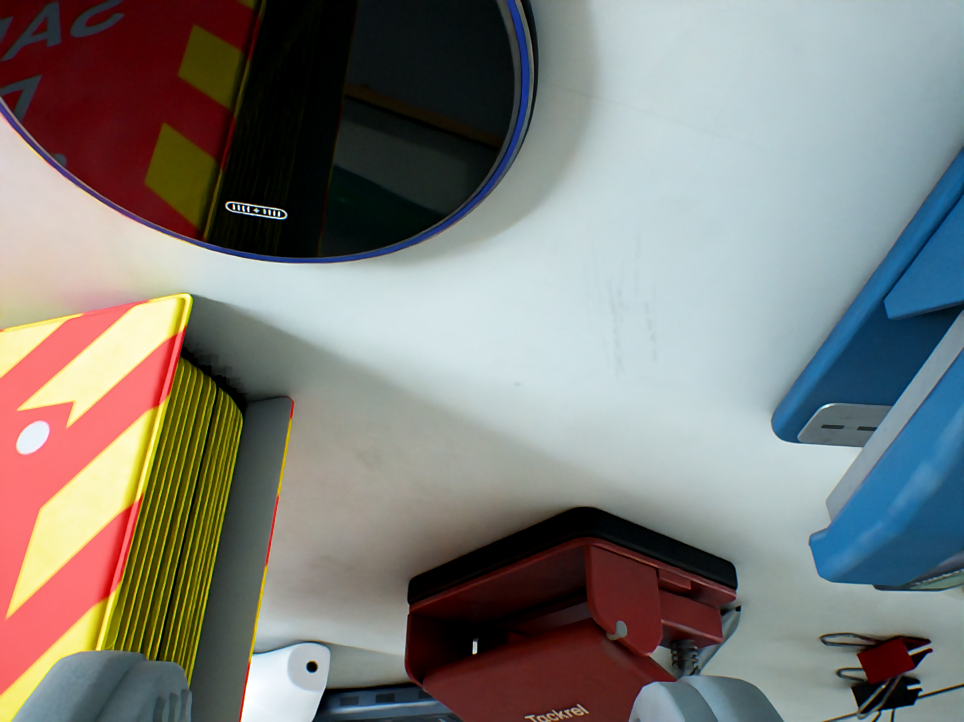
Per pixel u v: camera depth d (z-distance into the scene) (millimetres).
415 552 364
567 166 181
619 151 177
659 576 329
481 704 359
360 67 153
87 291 221
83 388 211
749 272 208
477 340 234
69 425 206
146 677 78
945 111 168
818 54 158
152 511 204
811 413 245
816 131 172
